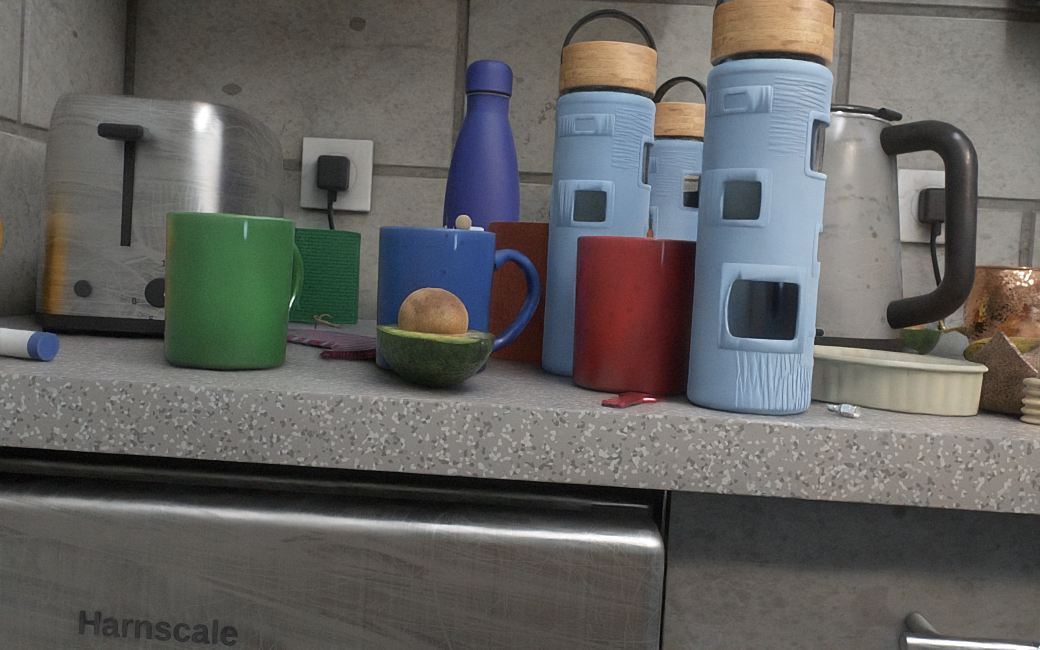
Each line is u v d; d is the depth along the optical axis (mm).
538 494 581
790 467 509
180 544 524
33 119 954
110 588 527
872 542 549
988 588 547
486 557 518
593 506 579
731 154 536
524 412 514
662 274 577
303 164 1142
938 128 744
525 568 517
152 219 742
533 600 518
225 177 761
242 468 595
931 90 1119
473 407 515
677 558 554
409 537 519
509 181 870
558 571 516
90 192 739
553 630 518
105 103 745
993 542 546
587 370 595
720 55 546
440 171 1149
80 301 740
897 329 779
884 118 782
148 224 742
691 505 552
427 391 551
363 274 1153
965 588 548
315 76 1146
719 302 539
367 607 521
